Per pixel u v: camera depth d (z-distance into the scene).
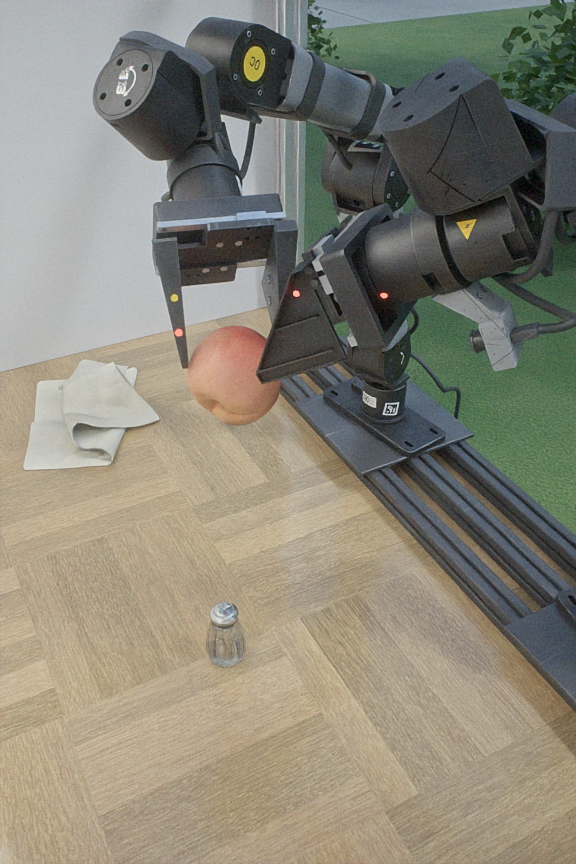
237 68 0.638
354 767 0.750
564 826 0.705
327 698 0.811
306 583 0.936
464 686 0.822
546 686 0.822
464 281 0.518
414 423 1.113
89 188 1.213
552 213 0.461
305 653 0.856
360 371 1.069
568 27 3.041
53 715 0.796
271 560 0.966
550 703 0.805
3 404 1.234
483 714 0.796
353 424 1.128
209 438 1.163
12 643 0.867
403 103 0.461
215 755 0.761
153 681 0.828
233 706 0.803
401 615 0.897
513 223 0.470
